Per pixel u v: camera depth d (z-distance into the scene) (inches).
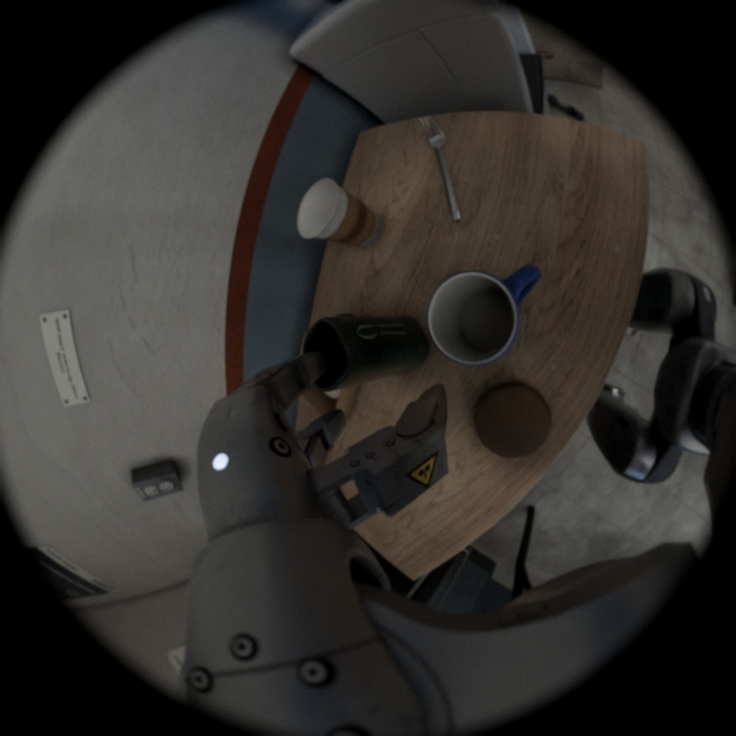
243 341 15.34
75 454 6.10
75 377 5.92
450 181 8.65
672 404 3.49
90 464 7.24
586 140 3.39
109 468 8.72
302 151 10.83
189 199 7.97
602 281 5.37
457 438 11.01
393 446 3.07
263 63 4.42
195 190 7.92
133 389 9.72
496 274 8.61
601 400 10.89
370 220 11.09
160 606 11.26
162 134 4.34
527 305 7.92
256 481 2.01
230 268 12.16
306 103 8.38
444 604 25.95
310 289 17.76
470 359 7.07
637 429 5.97
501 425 8.71
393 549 15.52
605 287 5.33
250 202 10.77
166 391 11.82
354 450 3.22
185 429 13.93
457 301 8.63
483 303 9.05
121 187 4.49
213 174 8.09
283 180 11.36
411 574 14.46
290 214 13.19
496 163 7.01
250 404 3.12
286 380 5.19
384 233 12.26
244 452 2.28
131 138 3.12
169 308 10.16
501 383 9.20
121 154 3.30
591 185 4.35
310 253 16.06
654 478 4.20
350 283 14.71
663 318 4.44
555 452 7.50
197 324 12.07
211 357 13.81
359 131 12.29
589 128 2.89
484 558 36.22
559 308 6.96
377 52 4.35
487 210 8.11
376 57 4.79
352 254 14.22
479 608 27.28
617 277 4.83
